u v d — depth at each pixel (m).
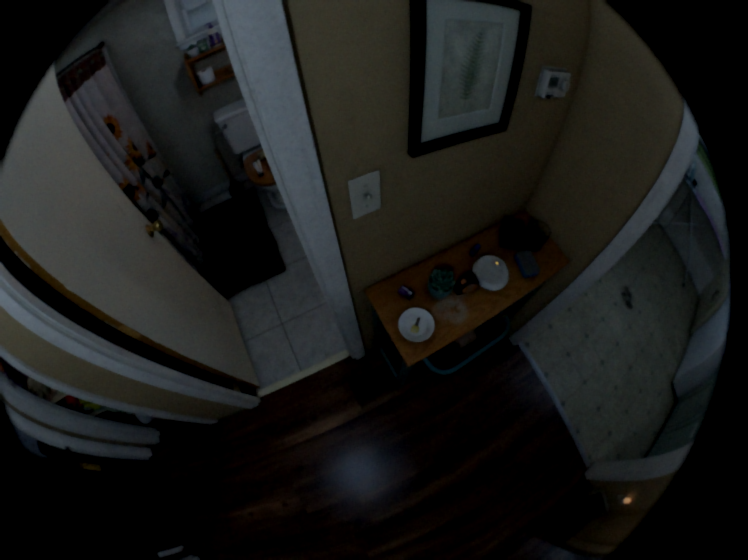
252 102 0.327
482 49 0.372
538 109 0.571
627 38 0.211
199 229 2.012
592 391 1.337
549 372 1.449
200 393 0.998
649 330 1.429
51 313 0.368
